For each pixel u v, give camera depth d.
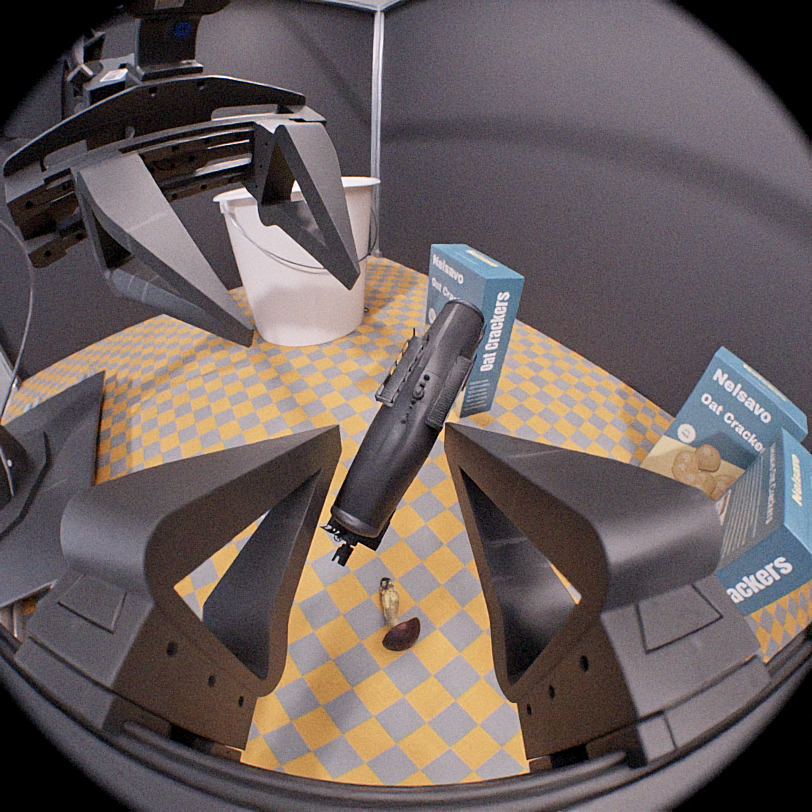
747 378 0.193
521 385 0.474
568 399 0.454
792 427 0.153
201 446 0.359
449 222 0.672
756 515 0.122
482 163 0.526
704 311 0.329
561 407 0.439
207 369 0.480
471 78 0.425
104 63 0.058
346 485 0.083
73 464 0.259
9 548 0.159
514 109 0.409
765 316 0.248
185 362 0.496
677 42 0.140
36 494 0.217
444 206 0.660
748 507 0.139
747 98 0.121
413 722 0.166
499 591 0.056
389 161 0.722
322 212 0.106
